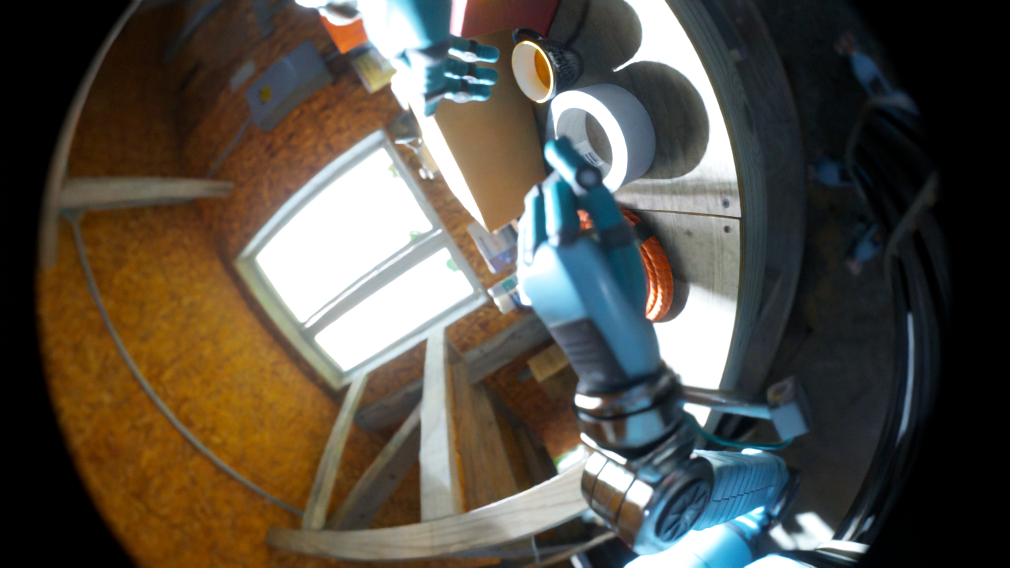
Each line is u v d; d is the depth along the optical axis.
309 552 0.222
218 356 0.566
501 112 0.250
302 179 0.818
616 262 0.085
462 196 0.420
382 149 0.979
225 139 0.571
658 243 0.210
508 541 0.245
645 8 0.060
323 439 0.916
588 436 0.090
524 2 0.122
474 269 1.160
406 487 1.184
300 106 0.684
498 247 0.886
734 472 0.066
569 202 0.095
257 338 0.868
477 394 1.215
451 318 1.254
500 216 0.384
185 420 0.255
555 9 0.109
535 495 0.310
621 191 0.227
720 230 0.131
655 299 0.244
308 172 0.816
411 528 0.307
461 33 0.241
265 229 0.846
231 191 0.683
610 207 0.084
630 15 0.073
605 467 0.099
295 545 0.235
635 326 0.084
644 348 0.083
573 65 0.135
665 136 0.132
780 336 0.405
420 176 0.965
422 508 0.354
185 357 0.380
